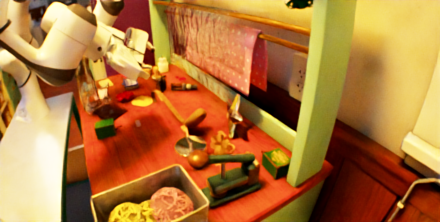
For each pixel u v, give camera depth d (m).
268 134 0.714
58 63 0.412
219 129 0.750
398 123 0.435
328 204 0.661
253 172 0.505
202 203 0.432
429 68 0.343
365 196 0.530
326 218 0.680
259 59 0.676
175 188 0.480
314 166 0.540
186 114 0.832
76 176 1.744
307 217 0.703
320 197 0.687
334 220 0.649
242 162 0.493
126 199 0.453
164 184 0.494
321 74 0.393
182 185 0.508
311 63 0.395
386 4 0.384
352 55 0.500
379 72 0.450
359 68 0.494
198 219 0.408
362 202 0.542
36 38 4.692
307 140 0.463
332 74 0.413
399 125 0.433
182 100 0.922
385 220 0.480
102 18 0.773
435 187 0.349
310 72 0.403
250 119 0.778
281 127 0.652
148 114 0.837
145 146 0.680
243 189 0.520
